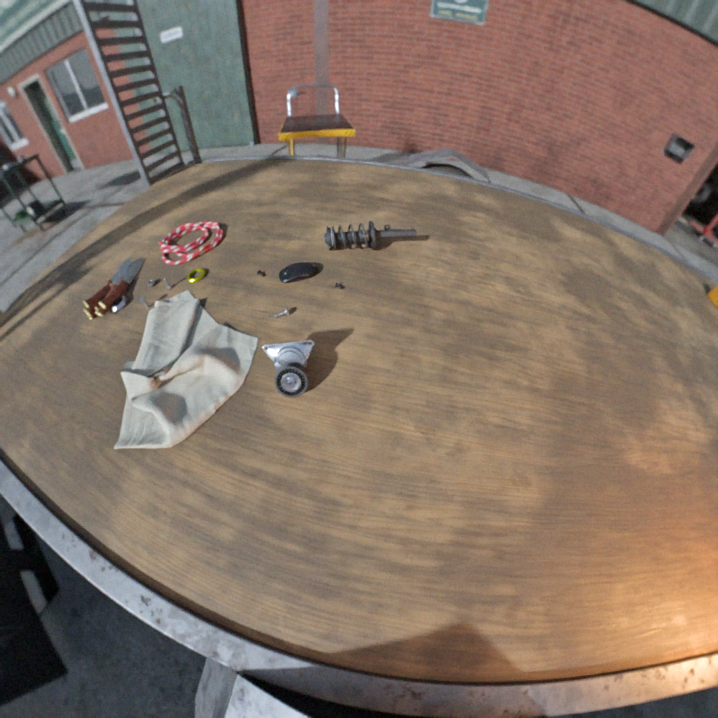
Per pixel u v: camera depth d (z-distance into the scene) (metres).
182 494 0.365
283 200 0.957
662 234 2.731
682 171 2.010
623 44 1.380
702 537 0.298
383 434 0.455
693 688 0.147
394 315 0.617
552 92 2.055
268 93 2.728
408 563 0.334
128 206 1.013
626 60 1.479
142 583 0.265
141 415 0.434
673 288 0.854
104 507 0.325
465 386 0.517
